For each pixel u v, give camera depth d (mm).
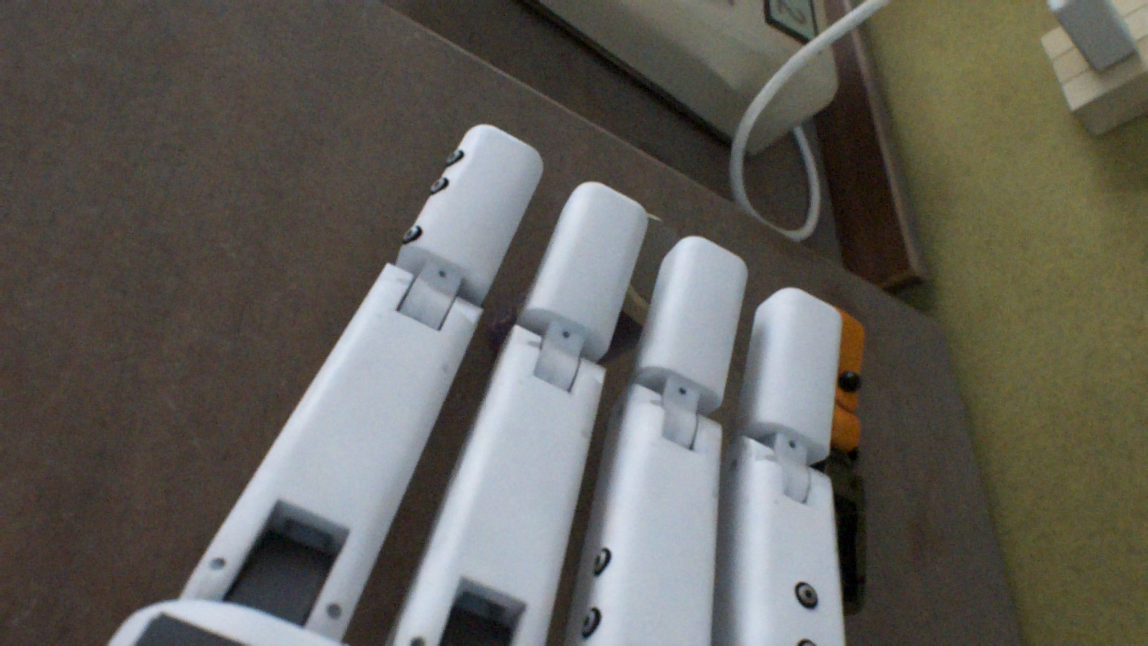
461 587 76
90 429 121
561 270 108
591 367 104
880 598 238
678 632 81
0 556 107
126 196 139
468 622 74
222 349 139
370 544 73
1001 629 279
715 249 122
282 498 71
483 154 112
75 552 113
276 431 139
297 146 167
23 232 125
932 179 405
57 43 141
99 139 140
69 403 120
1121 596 278
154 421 127
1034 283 341
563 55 315
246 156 158
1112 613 278
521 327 110
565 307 105
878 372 296
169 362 132
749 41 311
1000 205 367
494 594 76
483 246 105
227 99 160
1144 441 287
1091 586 287
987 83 394
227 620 55
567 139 229
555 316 105
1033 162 359
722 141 372
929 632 248
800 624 89
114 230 135
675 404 107
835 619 92
